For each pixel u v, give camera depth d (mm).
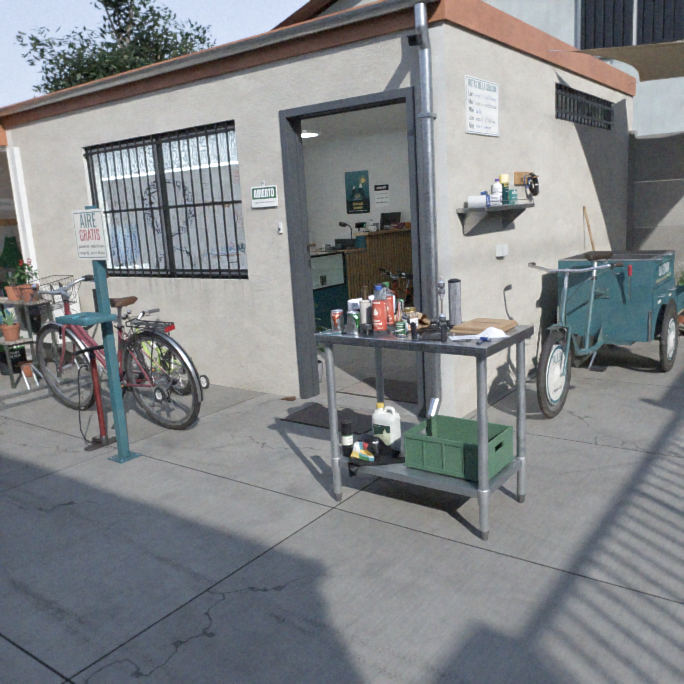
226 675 2040
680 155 7001
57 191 6412
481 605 2316
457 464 2846
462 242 4171
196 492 3416
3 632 2325
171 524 3074
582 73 5742
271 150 4719
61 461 3984
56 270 6701
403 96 4007
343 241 8406
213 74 4870
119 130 5675
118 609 2423
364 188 9395
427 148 3904
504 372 4876
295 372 5012
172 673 2063
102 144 5903
